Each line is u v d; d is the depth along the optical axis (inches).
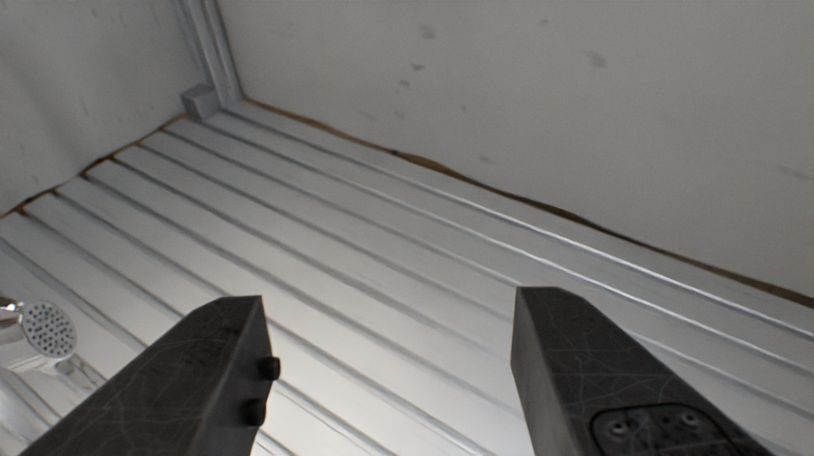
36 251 22.39
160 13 27.18
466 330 18.66
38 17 22.68
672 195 19.55
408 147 26.58
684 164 18.55
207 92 29.48
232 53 29.86
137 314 19.68
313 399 16.87
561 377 3.79
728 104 16.54
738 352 17.63
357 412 16.49
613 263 21.16
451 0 20.12
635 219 21.11
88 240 22.80
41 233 23.24
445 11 20.62
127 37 26.24
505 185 24.07
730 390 16.63
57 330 11.93
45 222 23.82
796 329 18.29
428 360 17.80
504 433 15.84
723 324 18.49
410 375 17.40
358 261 21.33
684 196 19.32
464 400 16.67
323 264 21.37
